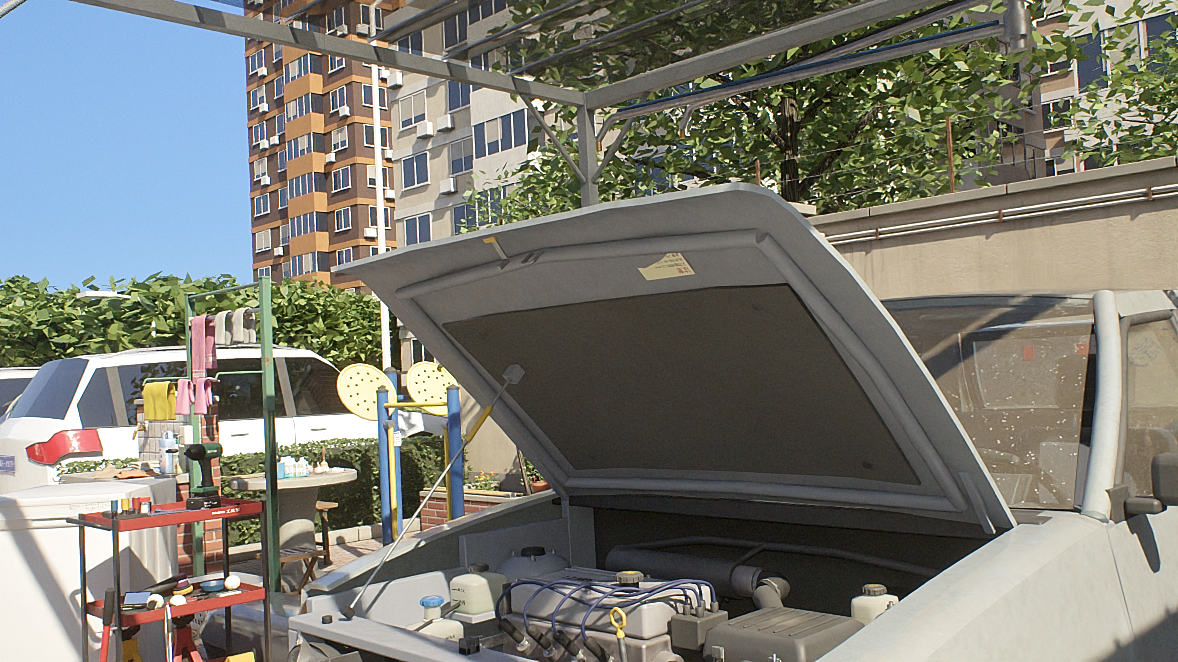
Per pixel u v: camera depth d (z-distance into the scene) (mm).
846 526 2254
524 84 4520
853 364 1859
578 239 1942
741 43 4138
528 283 2167
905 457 2000
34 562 4197
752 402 2130
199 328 5835
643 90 4521
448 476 6427
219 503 4186
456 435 6359
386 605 2446
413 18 3673
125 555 4225
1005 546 1840
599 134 3671
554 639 2227
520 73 4465
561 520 2864
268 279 5328
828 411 2015
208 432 6164
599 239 1914
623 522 2869
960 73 7538
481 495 8163
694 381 2175
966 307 3652
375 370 7798
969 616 1583
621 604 2086
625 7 3606
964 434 1853
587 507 2939
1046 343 5778
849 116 9077
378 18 3667
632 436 2490
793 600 2467
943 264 6220
